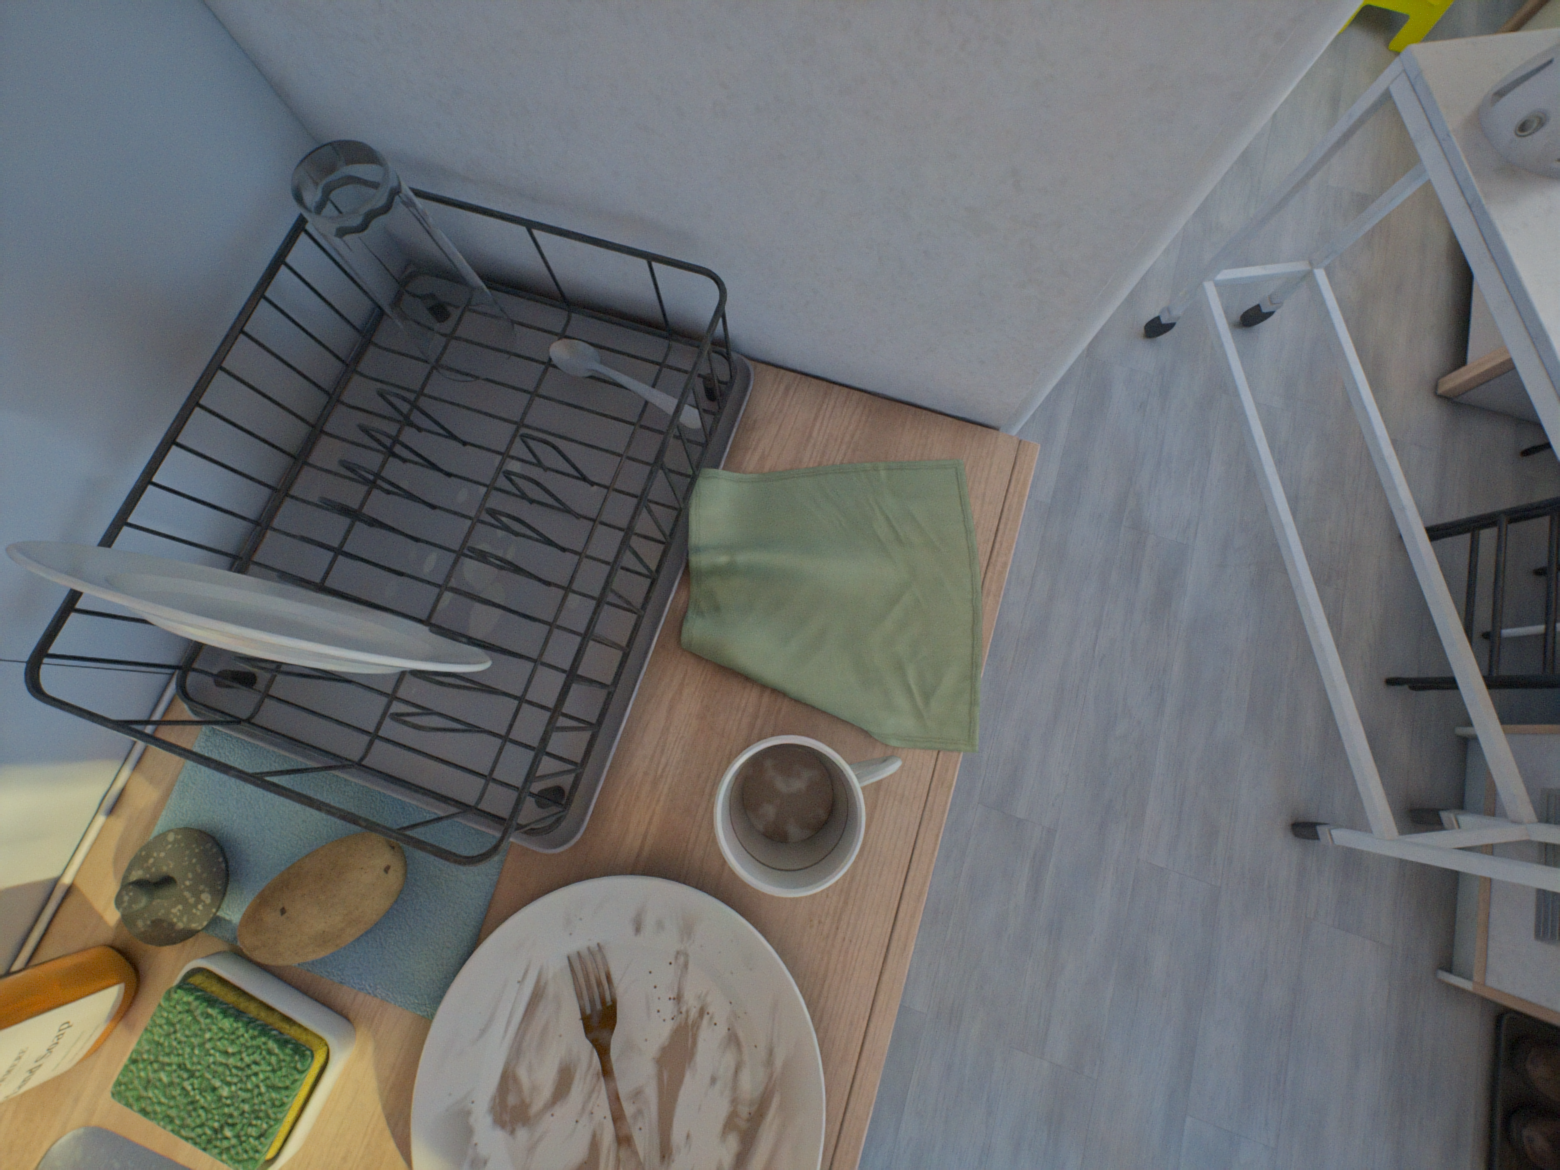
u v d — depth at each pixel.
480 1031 0.360
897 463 0.453
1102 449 1.449
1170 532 1.397
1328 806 1.251
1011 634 1.351
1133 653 1.334
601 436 0.463
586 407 0.443
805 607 0.429
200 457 0.364
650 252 0.365
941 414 0.470
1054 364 0.415
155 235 0.341
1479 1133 1.114
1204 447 1.444
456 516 0.450
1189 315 1.529
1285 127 1.658
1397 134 1.644
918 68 0.244
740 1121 0.353
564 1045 0.365
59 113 0.291
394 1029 0.374
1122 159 0.251
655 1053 0.362
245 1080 0.339
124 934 0.391
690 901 0.367
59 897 0.394
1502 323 0.810
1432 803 1.248
